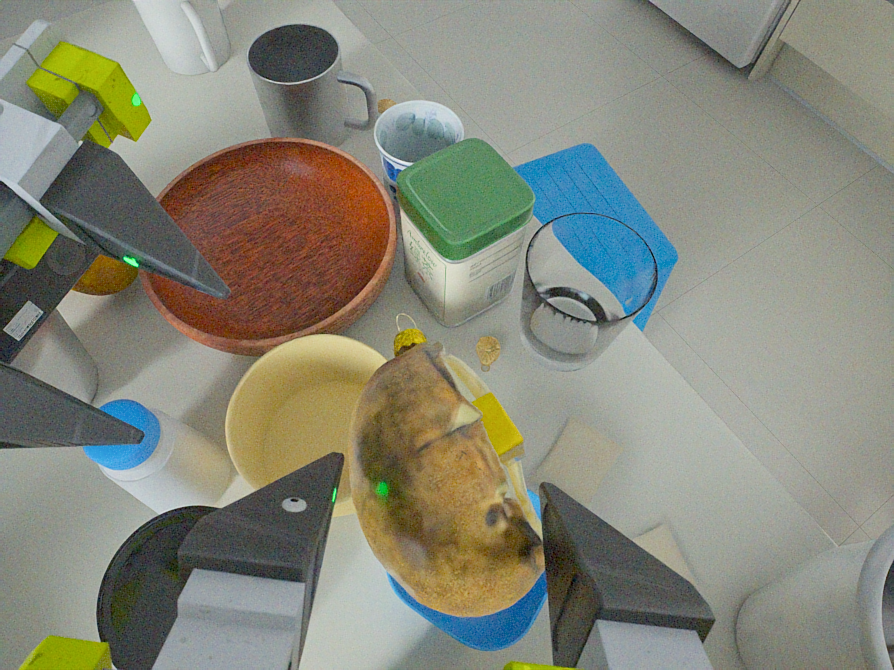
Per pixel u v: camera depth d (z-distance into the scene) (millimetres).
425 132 487
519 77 1704
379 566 384
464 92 1671
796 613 283
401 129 479
